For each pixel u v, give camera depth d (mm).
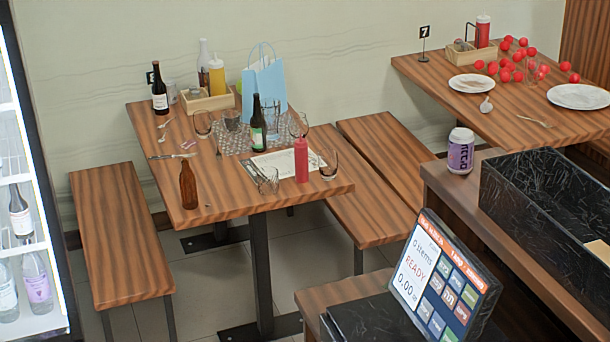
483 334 1986
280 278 3867
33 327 3157
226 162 3316
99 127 3905
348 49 4155
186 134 3549
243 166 3277
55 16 3606
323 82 4193
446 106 3734
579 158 4605
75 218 4081
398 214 3470
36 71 3687
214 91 3745
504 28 4409
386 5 4113
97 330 3600
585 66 4404
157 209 4210
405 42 4246
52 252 3002
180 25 3808
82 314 3700
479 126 3500
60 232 2908
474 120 3552
